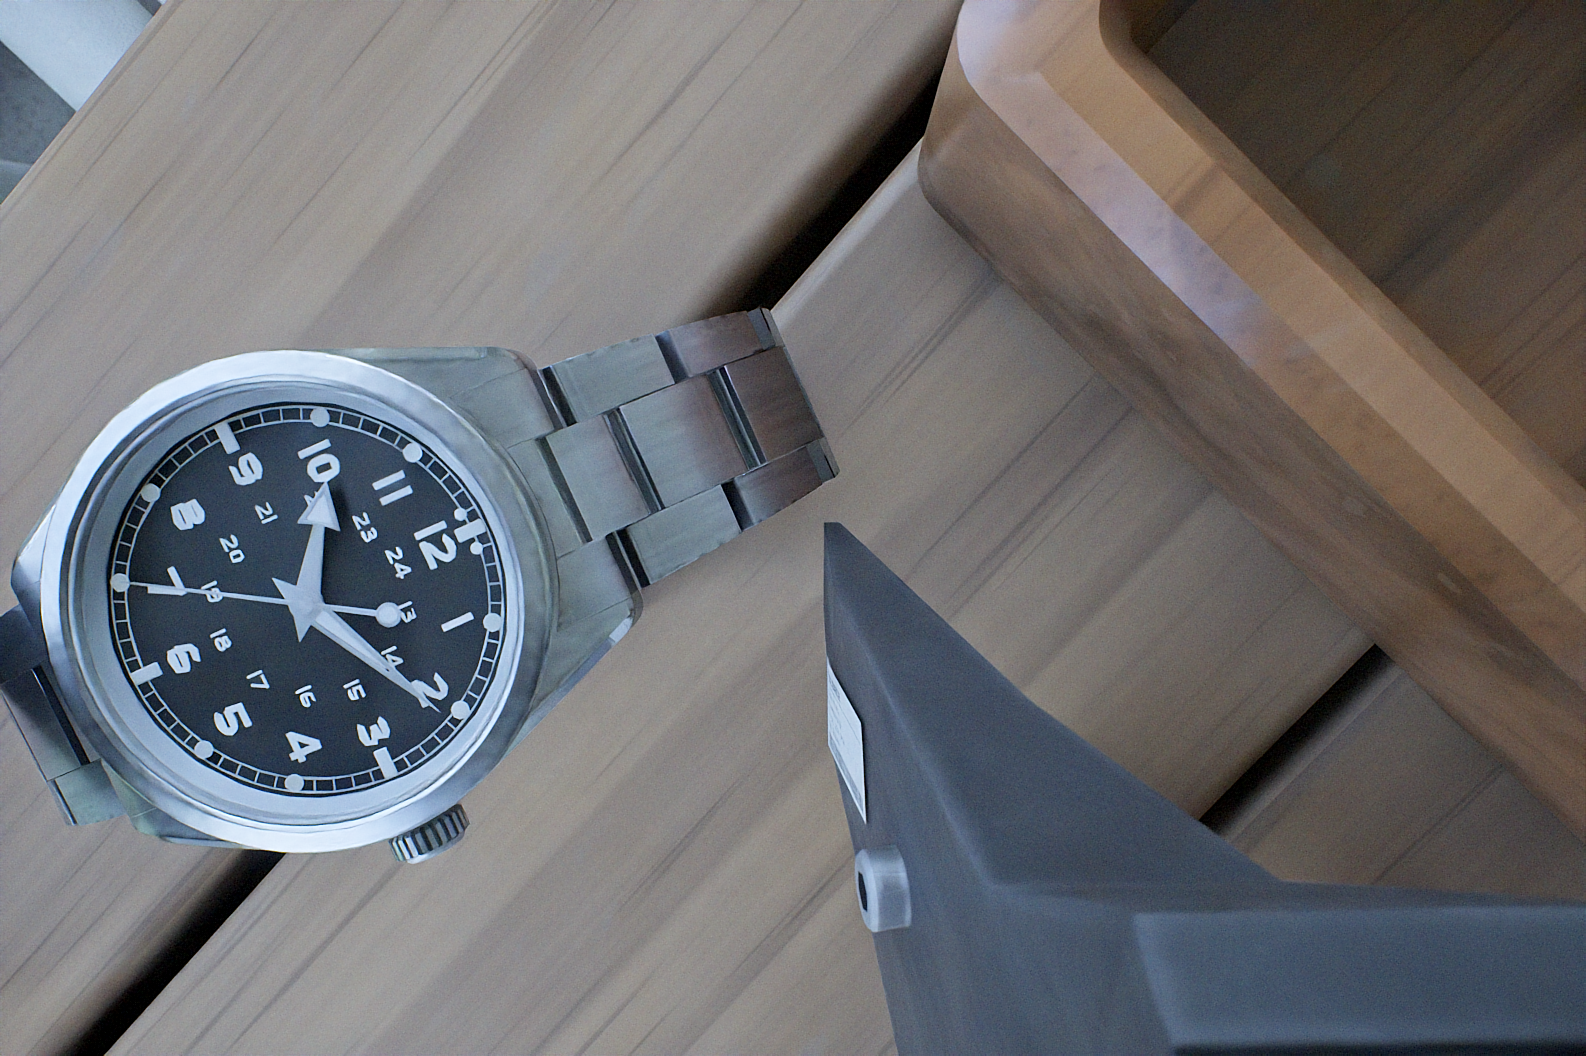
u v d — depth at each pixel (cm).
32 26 26.2
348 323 14.8
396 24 14.4
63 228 14.8
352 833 10.2
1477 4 13.2
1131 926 5.3
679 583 14.9
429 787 10.1
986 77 9.1
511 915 15.4
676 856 15.3
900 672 9.7
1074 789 8.3
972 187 11.7
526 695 10.1
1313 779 14.9
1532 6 13.2
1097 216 9.3
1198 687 14.8
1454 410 9.0
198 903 15.9
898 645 10.1
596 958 15.4
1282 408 9.6
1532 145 13.3
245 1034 15.7
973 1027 8.1
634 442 10.9
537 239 14.6
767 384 11.8
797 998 15.4
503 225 14.6
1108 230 9.4
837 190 14.9
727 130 14.4
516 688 10.0
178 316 14.8
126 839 15.5
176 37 14.5
